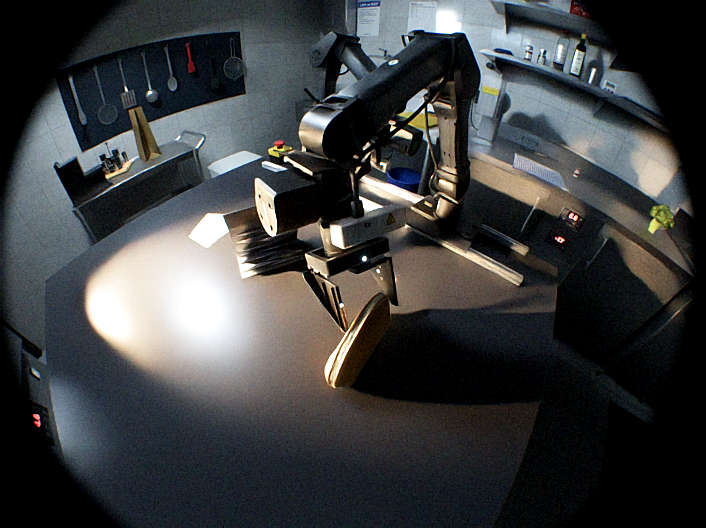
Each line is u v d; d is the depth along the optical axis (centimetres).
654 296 65.3
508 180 100.2
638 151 76.3
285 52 158.2
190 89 122.7
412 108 165.3
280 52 155.1
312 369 36.7
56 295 40.8
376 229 26.8
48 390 38.4
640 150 75.1
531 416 29.5
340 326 33.5
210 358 36.5
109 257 52.3
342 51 47.9
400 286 49.5
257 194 27.7
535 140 121.0
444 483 24.2
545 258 106.2
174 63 103.9
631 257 70.1
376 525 20.6
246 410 31.1
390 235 61.2
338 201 30.2
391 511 21.9
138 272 49.1
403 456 27.4
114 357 33.3
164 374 33.1
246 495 22.4
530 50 91.1
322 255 36.3
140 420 26.8
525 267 54.7
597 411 87.9
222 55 124.2
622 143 82.0
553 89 96.3
